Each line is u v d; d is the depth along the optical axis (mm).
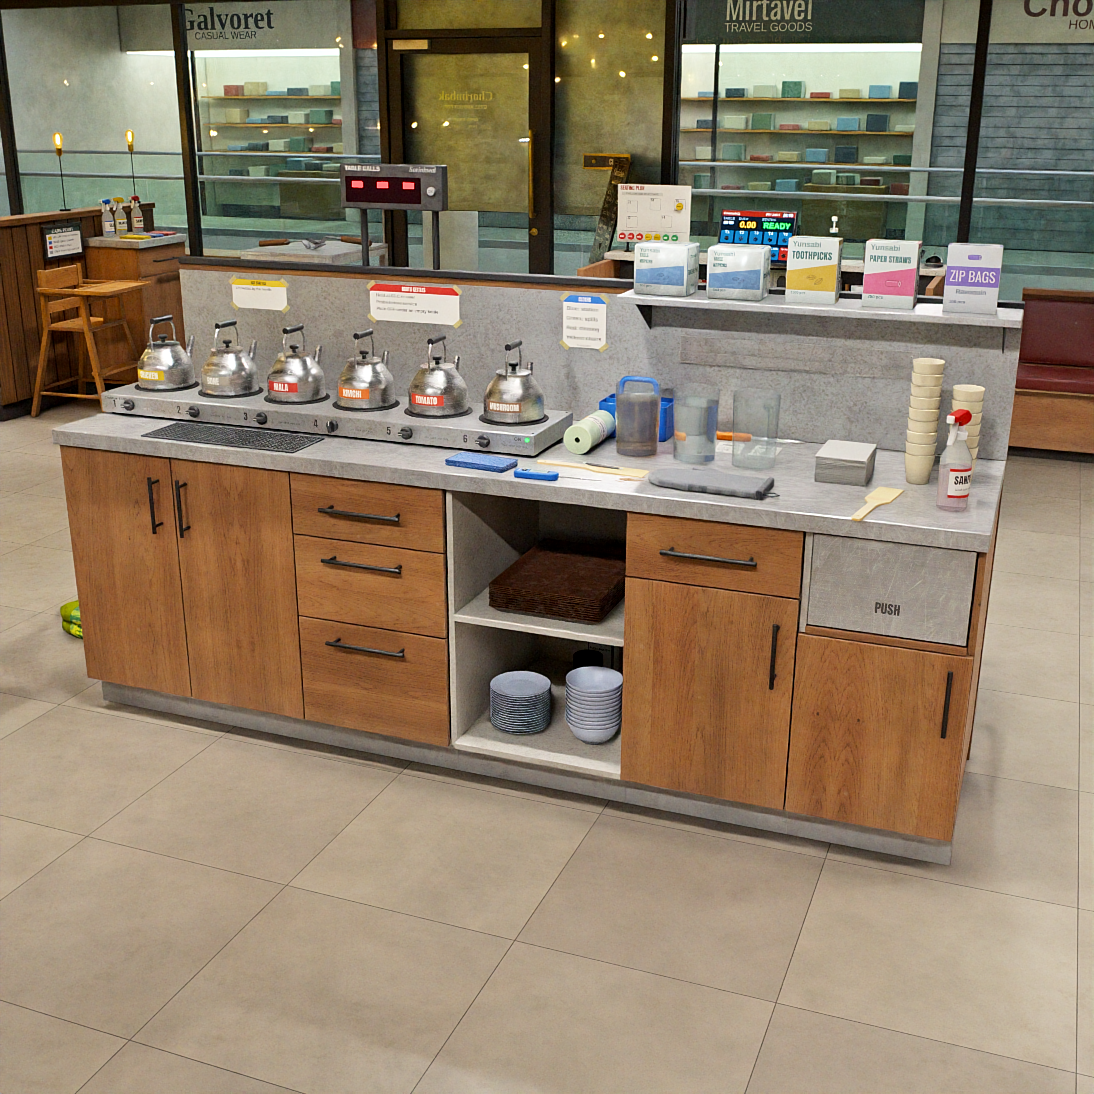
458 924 3032
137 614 3910
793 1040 2660
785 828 3406
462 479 3346
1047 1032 2682
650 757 3418
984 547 2918
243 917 3053
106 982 2823
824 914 3074
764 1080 2550
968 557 2961
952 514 3041
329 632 3671
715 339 3676
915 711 3116
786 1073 2569
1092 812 3516
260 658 3790
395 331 4037
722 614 3221
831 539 3065
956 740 3101
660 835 3403
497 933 3000
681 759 3387
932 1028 2694
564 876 3222
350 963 2893
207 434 3698
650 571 3256
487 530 3671
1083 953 2932
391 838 3383
